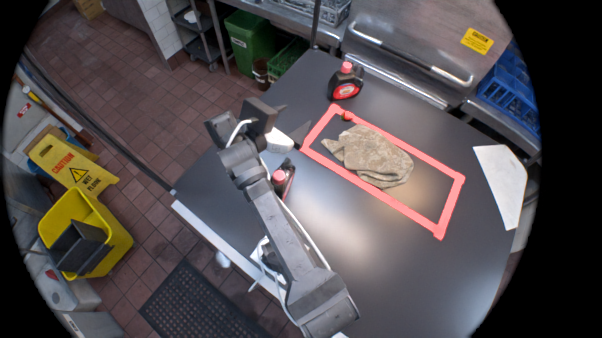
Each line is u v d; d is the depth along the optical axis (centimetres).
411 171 82.8
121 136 203.1
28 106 140.3
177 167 186.8
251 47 193.1
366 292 65.7
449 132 90.2
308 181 82.7
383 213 76.5
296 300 29.8
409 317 61.6
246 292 144.0
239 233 75.2
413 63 96.0
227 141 40.1
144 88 229.4
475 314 59.3
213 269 150.9
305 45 208.8
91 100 226.1
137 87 230.8
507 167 81.6
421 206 76.9
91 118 43.8
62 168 145.4
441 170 82.7
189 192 82.3
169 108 215.7
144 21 188.5
